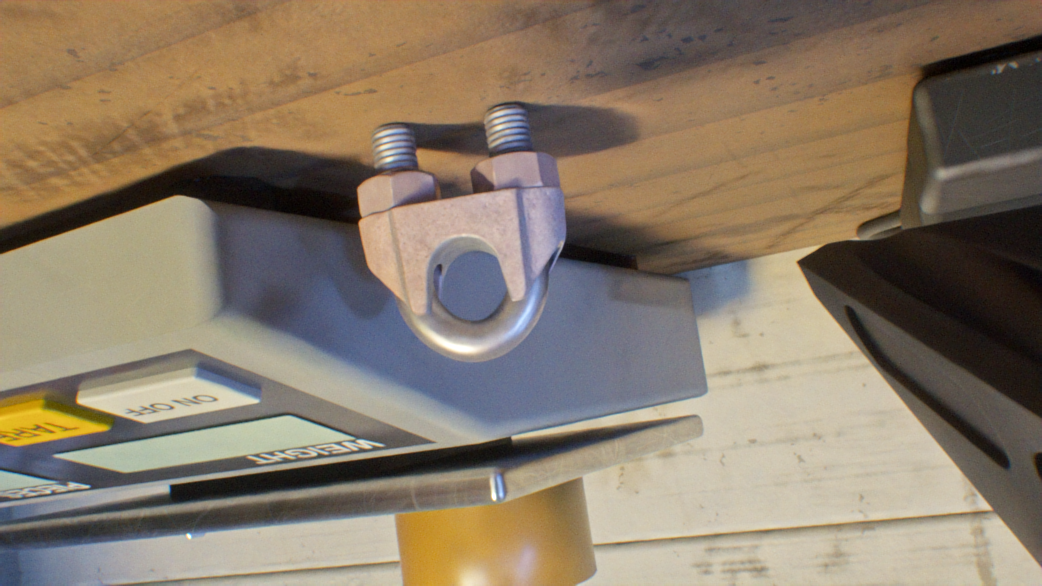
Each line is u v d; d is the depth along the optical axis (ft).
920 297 0.284
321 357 0.713
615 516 1.917
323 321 0.717
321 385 0.746
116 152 0.650
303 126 0.655
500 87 0.637
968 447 0.260
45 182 0.692
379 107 0.640
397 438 0.895
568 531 1.279
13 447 0.939
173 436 0.885
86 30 0.464
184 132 0.631
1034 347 0.241
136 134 0.621
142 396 0.736
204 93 0.568
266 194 0.774
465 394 0.878
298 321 0.692
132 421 0.843
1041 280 0.244
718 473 1.836
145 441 0.904
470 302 0.918
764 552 1.794
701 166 0.965
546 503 1.262
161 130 0.620
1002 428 0.217
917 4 0.602
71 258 0.687
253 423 0.839
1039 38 0.712
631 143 0.833
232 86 0.564
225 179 0.741
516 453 1.132
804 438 1.774
